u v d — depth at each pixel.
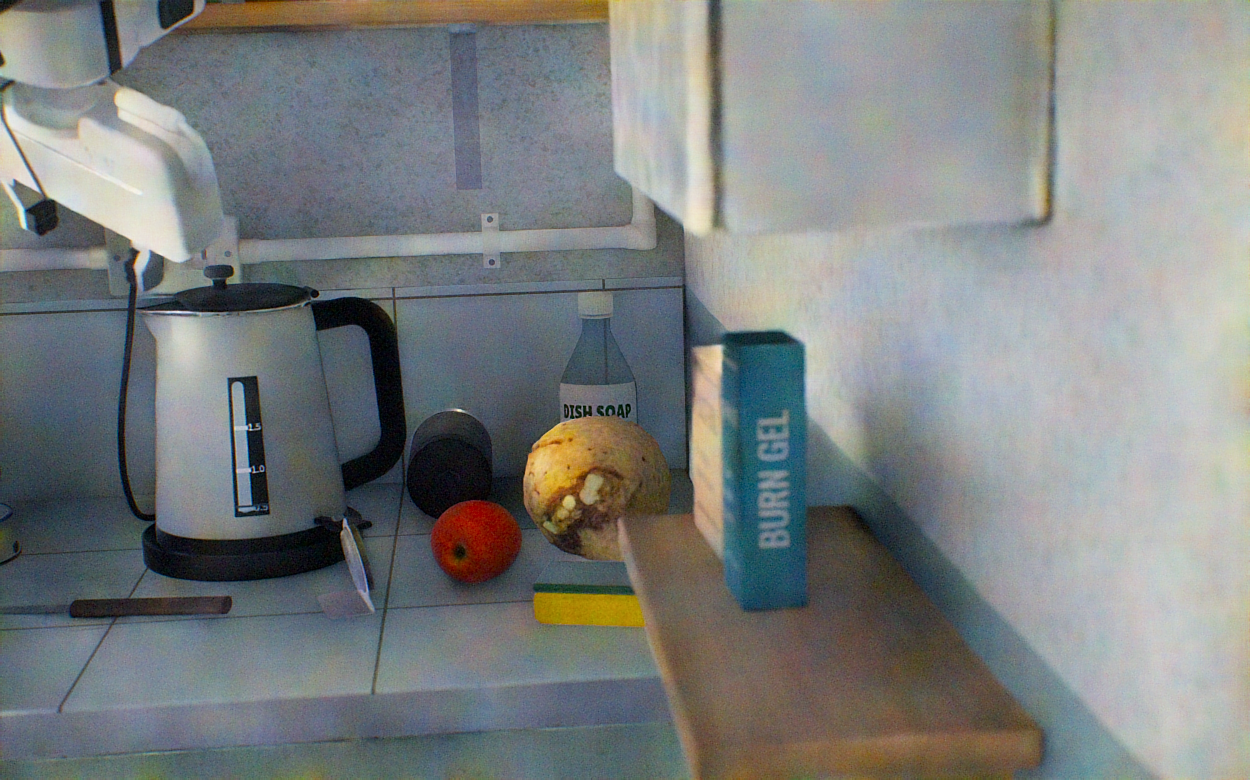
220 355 1.340
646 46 0.697
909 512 0.813
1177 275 0.489
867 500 0.902
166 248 0.982
